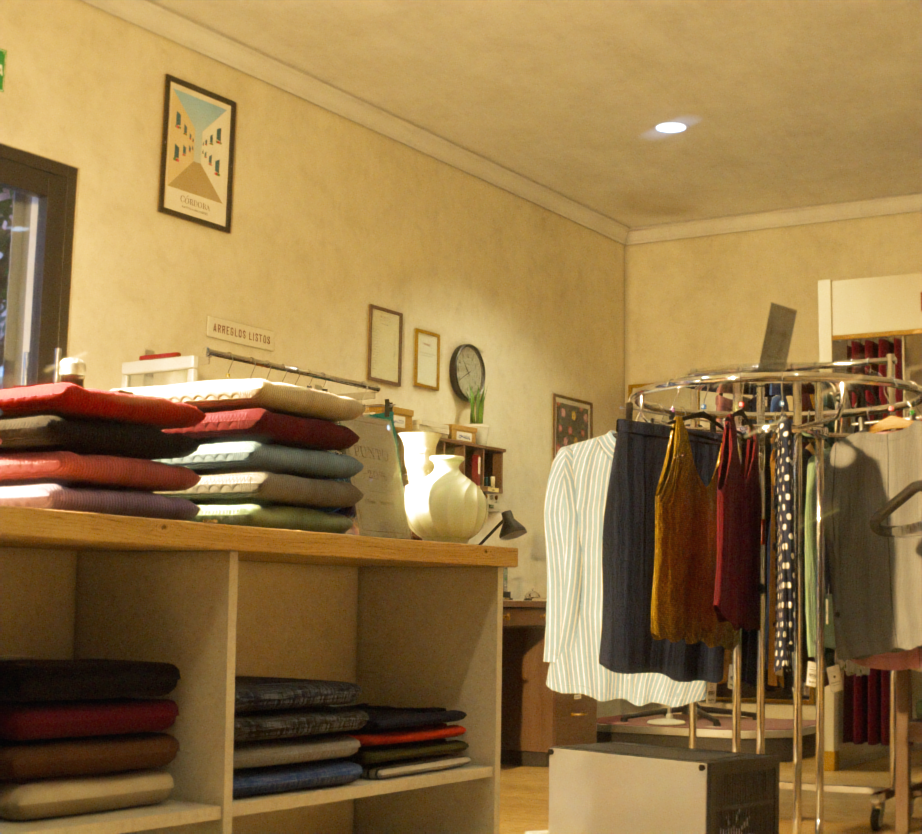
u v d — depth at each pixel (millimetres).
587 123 7045
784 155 7471
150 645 2191
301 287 6425
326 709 2406
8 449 2017
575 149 7455
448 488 2653
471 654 2745
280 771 2258
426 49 6121
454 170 7497
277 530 2189
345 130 6745
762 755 2926
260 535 2157
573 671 4396
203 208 5914
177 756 2141
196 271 5873
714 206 8466
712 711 7726
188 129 5859
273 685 2285
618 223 8849
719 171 7779
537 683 6977
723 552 3782
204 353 5457
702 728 7247
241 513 2226
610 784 2950
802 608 4202
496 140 7331
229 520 2240
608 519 3987
